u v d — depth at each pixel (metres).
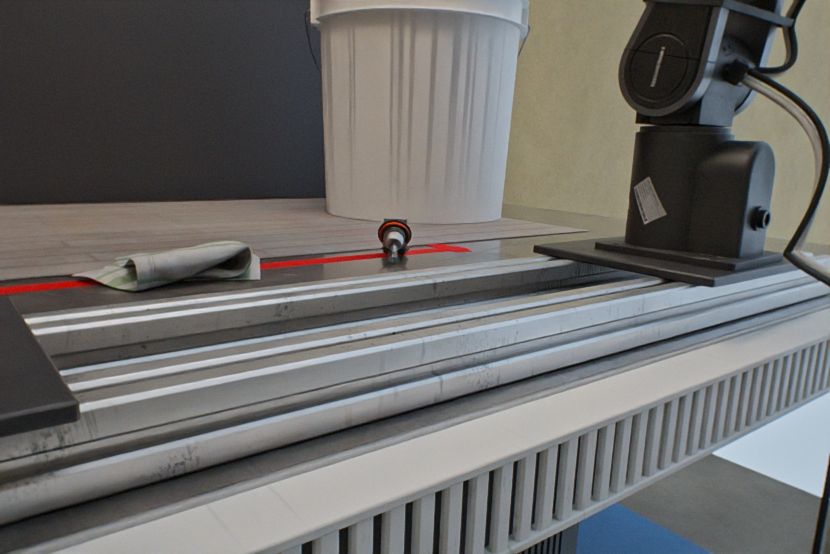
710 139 0.418
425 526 0.214
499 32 0.851
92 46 0.965
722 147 0.416
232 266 0.511
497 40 0.851
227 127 1.113
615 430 0.282
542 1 1.701
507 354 0.296
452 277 0.378
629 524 1.037
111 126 1.001
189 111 1.069
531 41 1.703
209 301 0.307
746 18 0.437
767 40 0.429
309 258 0.591
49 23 0.926
